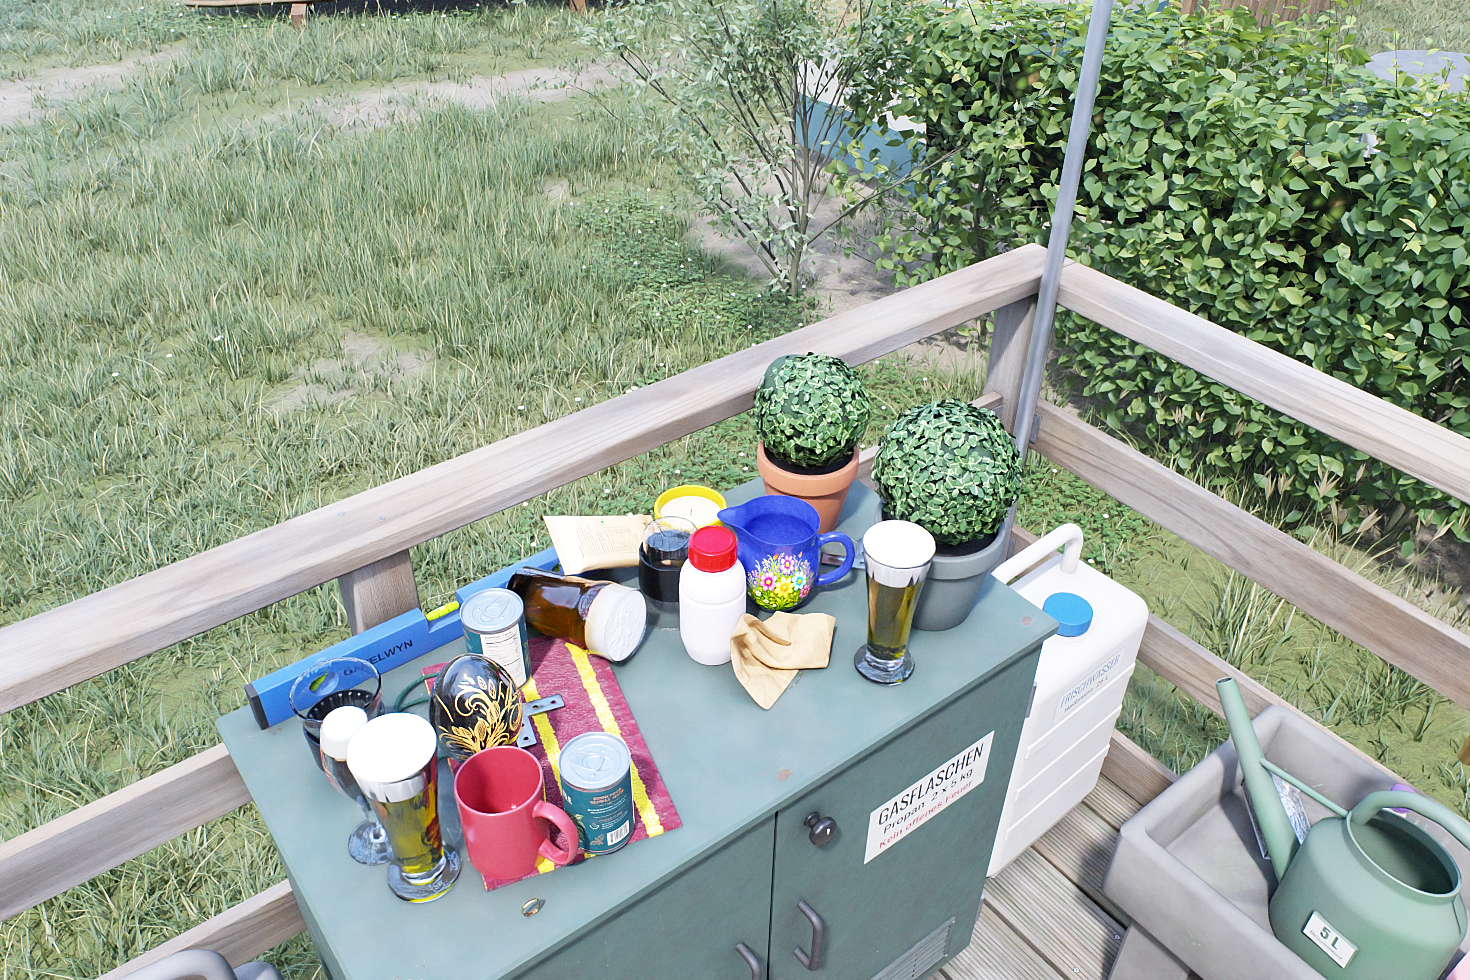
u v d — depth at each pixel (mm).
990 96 3891
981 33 3826
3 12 8540
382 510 1260
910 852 1447
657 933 1147
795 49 3984
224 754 1283
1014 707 1424
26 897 1208
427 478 1309
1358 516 3282
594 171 5911
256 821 2550
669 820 1119
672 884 1117
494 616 1206
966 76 3681
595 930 1071
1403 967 1349
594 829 1059
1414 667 1511
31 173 5739
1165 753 2756
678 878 1119
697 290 4717
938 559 1249
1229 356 1556
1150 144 3569
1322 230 3163
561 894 1056
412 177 5440
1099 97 3421
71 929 2356
